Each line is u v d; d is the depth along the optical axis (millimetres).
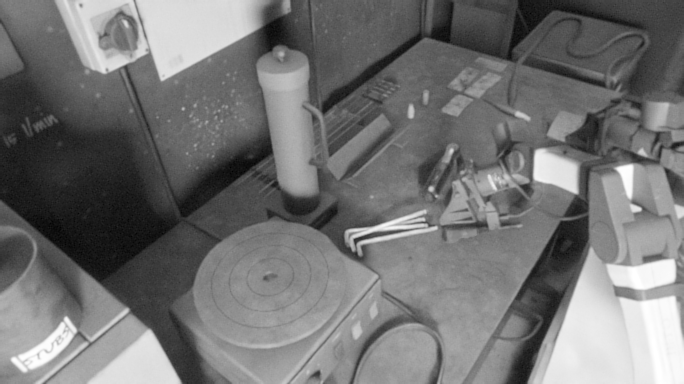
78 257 1092
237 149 1366
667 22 1878
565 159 764
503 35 1825
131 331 528
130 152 1091
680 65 1997
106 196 1086
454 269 1052
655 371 643
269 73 874
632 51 1708
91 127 994
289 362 778
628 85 1918
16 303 446
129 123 1060
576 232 2013
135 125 1074
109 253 1153
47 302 478
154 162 1110
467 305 986
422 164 1304
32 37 842
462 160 1030
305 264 871
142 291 1043
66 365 507
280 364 776
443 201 1083
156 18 1009
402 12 1781
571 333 900
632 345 679
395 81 1610
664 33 1904
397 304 986
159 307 1012
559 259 2123
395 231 1137
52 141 941
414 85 1587
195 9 1075
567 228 2030
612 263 657
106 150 1041
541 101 1493
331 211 1150
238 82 1267
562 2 2059
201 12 1090
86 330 528
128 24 853
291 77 878
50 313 484
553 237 1894
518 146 880
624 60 1656
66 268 591
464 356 908
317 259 879
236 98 1285
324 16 1440
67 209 1023
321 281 843
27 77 861
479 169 980
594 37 1786
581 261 1333
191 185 1278
